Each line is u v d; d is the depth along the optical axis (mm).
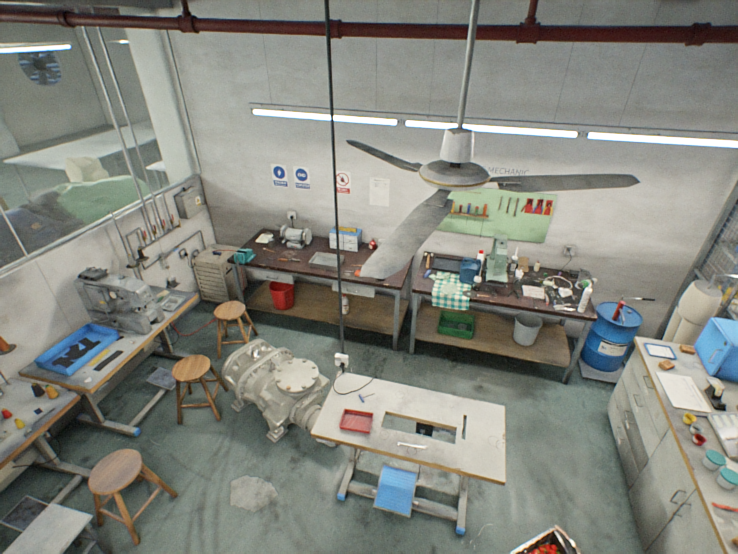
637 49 3022
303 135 4039
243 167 4412
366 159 4002
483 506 2936
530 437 3418
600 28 1700
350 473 3062
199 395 3746
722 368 2758
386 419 3546
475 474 2342
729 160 3245
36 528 2377
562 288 3764
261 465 3176
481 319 4415
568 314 3472
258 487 3031
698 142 2547
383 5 3281
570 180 1493
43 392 2780
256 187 4505
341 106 3791
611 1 2918
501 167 3711
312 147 4082
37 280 3046
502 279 3601
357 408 2718
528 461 3235
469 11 3156
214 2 3601
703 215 3500
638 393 3026
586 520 2872
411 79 3514
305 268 4033
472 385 3885
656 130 2557
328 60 1847
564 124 2669
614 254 3872
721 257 3645
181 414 3569
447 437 3404
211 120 4213
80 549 2689
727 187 3346
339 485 3049
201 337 4410
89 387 2850
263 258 4187
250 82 3895
